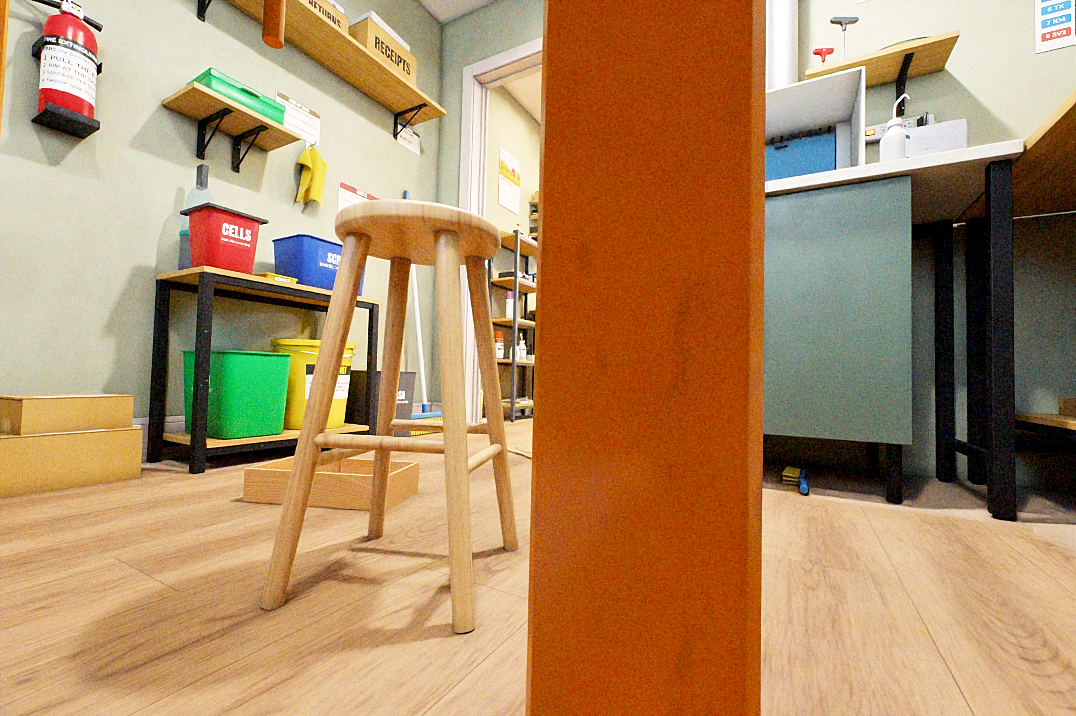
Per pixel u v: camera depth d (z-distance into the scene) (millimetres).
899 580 732
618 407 58
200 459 1349
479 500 1135
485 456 698
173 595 626
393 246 730
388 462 849
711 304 54
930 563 805
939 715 435
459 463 585
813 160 1621
